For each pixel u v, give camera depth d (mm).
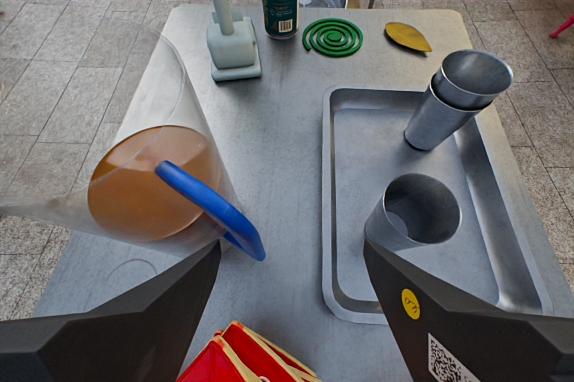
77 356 51
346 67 413
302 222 298
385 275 99
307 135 353
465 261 275
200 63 421
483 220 292
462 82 289
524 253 251
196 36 452
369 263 115
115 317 59
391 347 242
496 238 276
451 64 274
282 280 270
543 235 289
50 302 263
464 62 272
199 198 105
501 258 268
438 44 435
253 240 124
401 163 331
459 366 64
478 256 278
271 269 275
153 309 73
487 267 273
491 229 283
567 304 258
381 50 430
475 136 322
